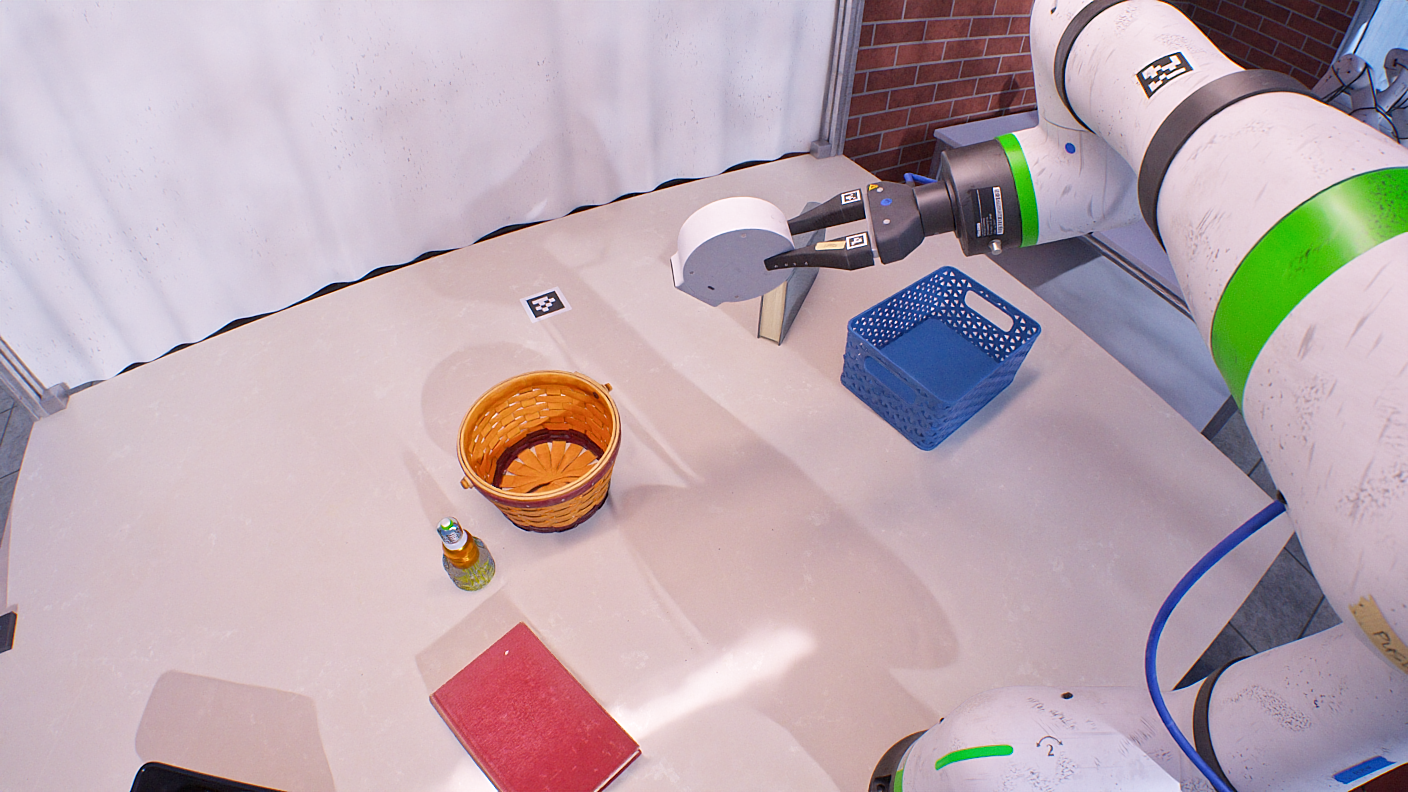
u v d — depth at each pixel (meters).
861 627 0.708
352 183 1.048
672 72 1.233
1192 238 0.229
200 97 0.803
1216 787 0.324
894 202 0.558
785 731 0.625
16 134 0.658
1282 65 2.128
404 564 0.750
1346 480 0.139
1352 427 0.139
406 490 0.829
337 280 1.155
